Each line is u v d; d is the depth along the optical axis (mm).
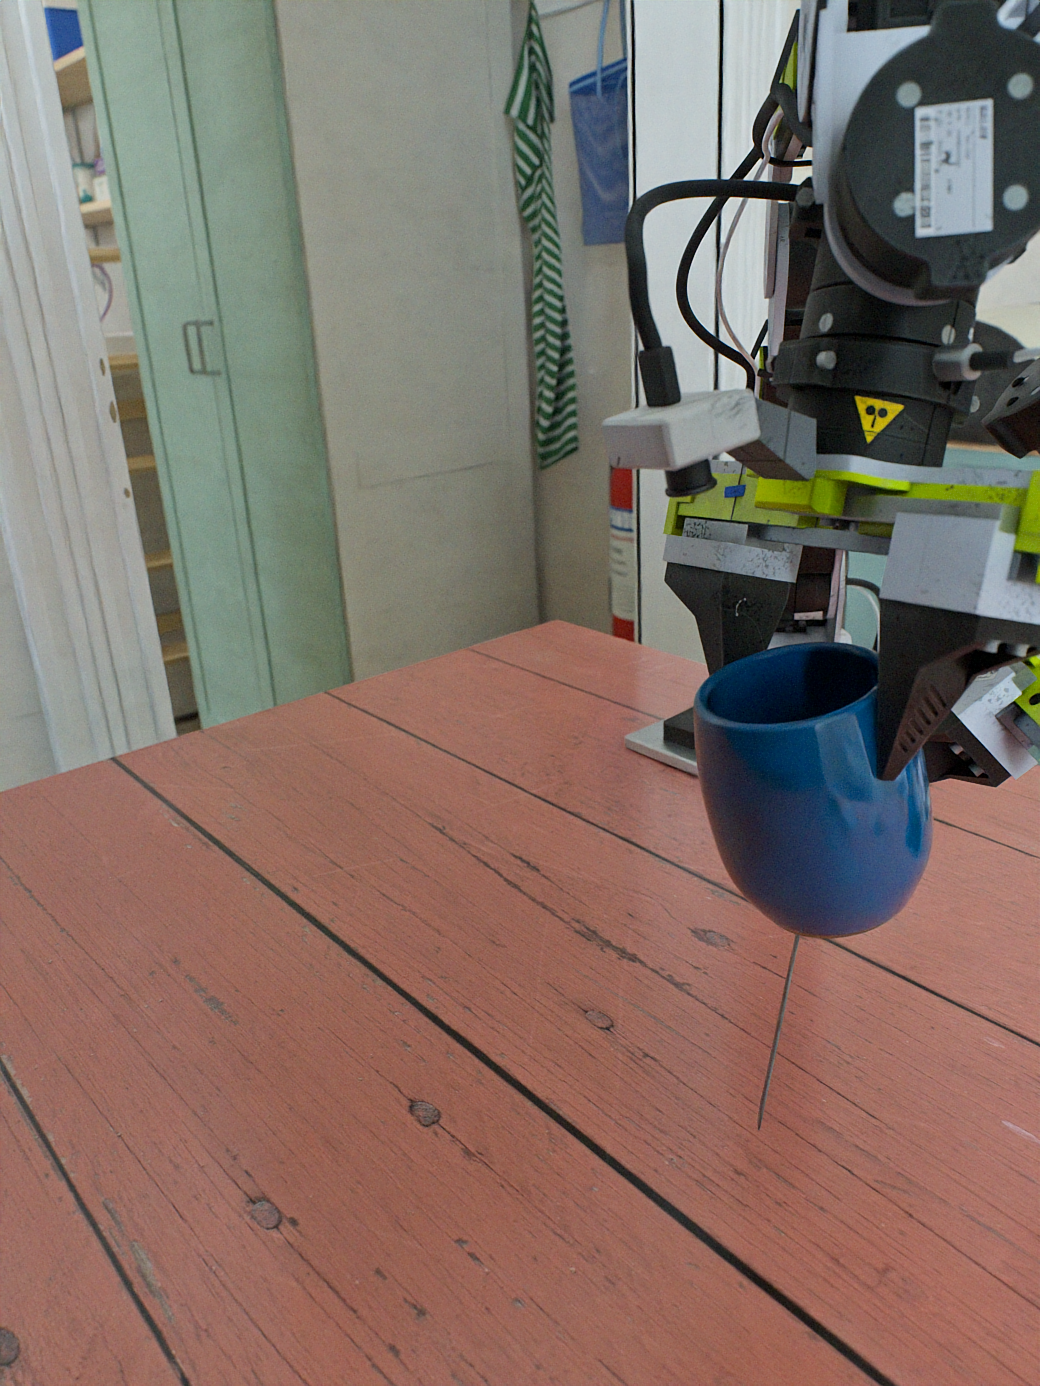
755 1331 406
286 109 1766
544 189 1957
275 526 2181
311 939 662
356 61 1811
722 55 1394
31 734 1065
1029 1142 484
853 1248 438
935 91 291
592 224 1986
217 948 659
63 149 934
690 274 1522
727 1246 442
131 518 1051
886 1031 557
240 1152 503
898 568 344
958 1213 451
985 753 444
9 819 836
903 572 342
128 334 3014
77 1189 488
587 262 2021
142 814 832
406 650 2186
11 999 622
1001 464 1589
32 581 1008
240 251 1986
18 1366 409
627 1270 434
